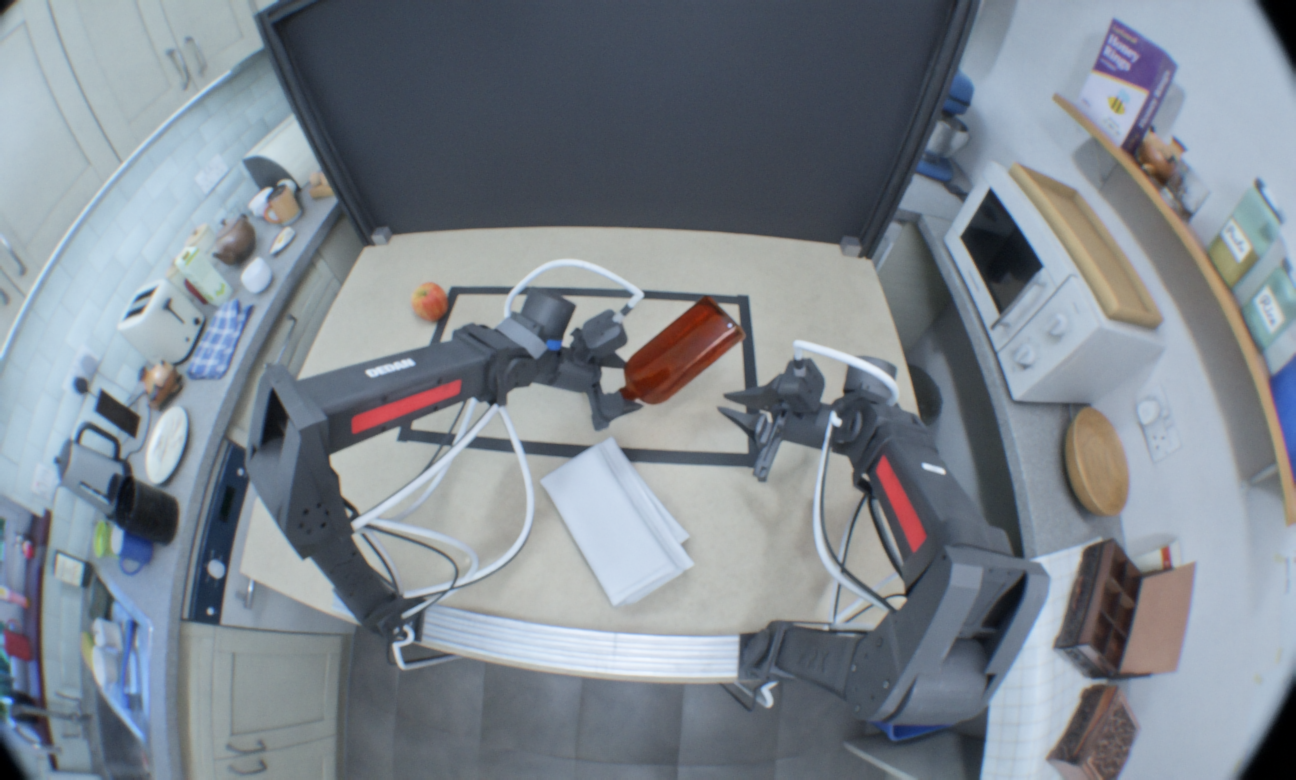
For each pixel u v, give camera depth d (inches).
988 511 38.29
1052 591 16.72
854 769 35.37
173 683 13.24
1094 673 11.51
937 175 39.09
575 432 27.11
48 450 12.41
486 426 27.36
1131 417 18.86
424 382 13.24
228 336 28.72
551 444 26.69
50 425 13.05
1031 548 19.29
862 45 19.85
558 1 19.70
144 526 16.09
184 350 27.35
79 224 14.91
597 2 19.81
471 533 23.67
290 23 17.14
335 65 21.52
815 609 20.94
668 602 21.65
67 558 11.64
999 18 25.78
